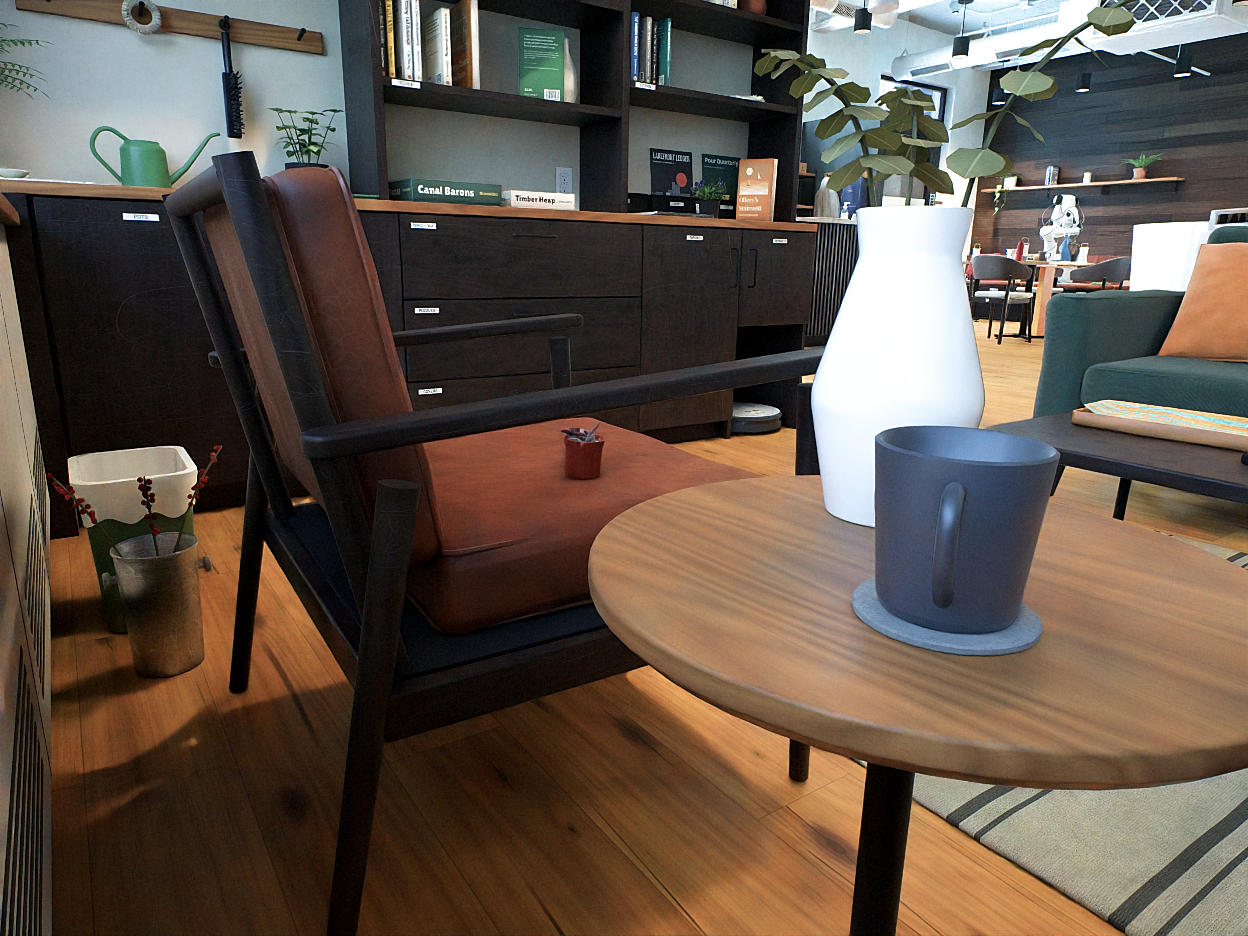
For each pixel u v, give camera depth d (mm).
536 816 1042
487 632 878
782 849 991
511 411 744
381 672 737
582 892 918
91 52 2160
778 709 354
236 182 637
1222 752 325
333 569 1046
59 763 1133
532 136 2918
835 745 344
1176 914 890
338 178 709
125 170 2148
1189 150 9123
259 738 1199
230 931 857
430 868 950
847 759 1173
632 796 1084
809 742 356
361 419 754
